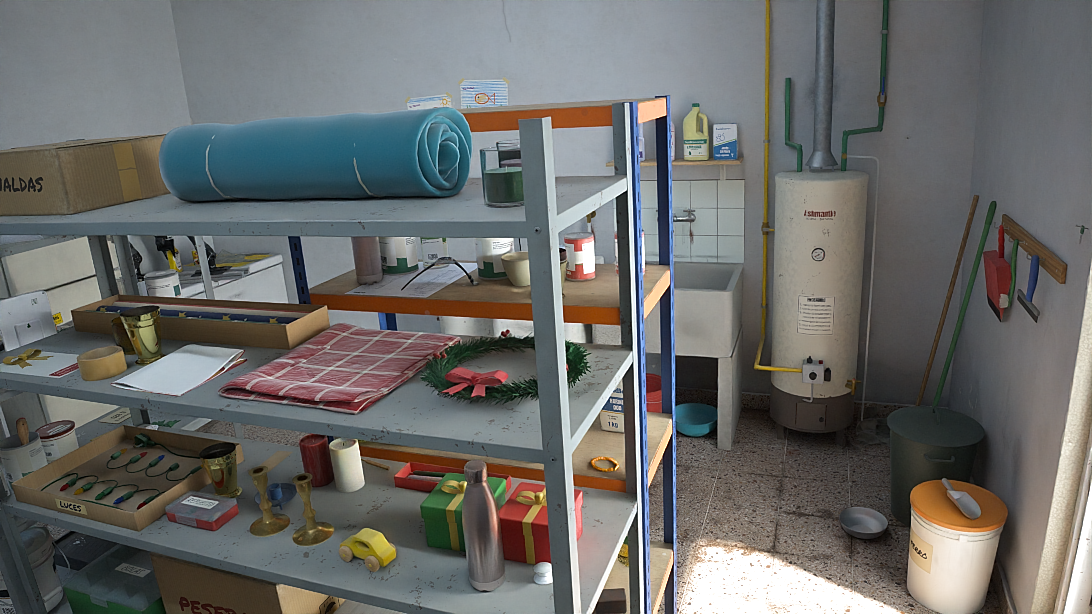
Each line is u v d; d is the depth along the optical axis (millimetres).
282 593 1611
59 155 1431
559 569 1185
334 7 4310
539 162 990
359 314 4916
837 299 3376
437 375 1345
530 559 1423
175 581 1723
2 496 1779
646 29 3737
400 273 1969
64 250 3461
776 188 3451
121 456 1966
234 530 1598
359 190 1318
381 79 4344
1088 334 1899
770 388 4074
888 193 3566
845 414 3581
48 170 1446
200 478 1775
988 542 2350
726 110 3720
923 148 3451
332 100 4503
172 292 2393
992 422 2816
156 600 1807
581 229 4186
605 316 1587
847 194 3237
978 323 3154
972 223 3361
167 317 1768
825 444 3677
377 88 4371
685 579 2758
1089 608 2071
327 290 1867
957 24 3247
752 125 3697
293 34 4461
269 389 1372
